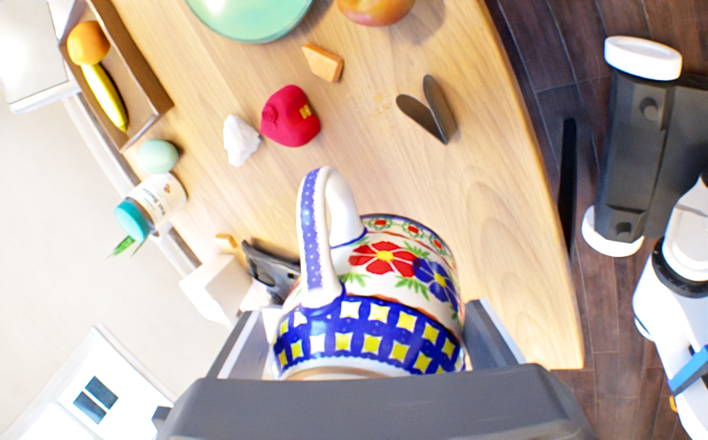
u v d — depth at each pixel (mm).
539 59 953
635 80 701
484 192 405
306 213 165
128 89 560
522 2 877
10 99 679
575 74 928
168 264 2613
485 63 321
